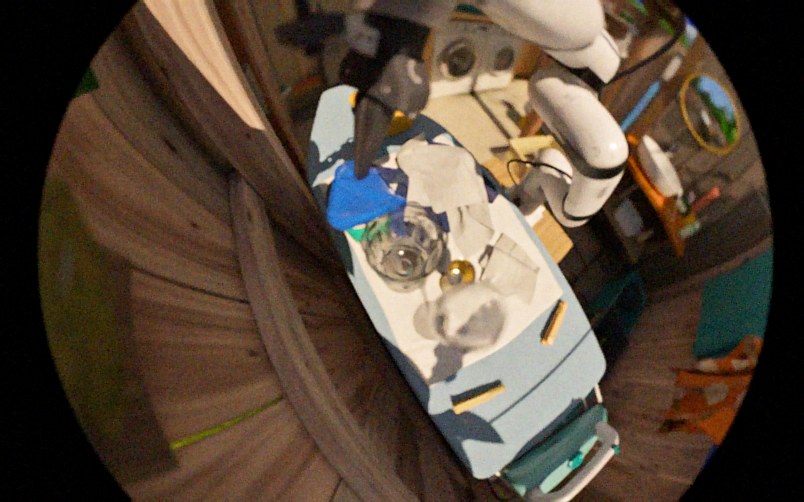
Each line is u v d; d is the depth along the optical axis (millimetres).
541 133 1593
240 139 261
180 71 104
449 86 1765
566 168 323
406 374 325
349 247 394
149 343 75
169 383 77
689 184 475
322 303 626
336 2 949
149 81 82
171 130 156
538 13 58
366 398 491
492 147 1643
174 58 81
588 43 71
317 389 242
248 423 131
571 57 117
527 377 318
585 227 1420
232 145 259
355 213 250
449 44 1299
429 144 466
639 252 948
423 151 439
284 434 165
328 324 572
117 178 66
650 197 621
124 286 61
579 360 322
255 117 247
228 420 111
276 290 292
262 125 269
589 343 332
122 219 74
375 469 211
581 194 218
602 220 1317
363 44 107
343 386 411
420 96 147
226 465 73
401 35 106
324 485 147
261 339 242
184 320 126
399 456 396
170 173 155
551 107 185
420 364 329
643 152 580
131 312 62
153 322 88
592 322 928
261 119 270
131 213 87
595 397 722
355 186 265
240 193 315
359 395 461
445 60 1407
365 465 201
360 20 1149
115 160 59
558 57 130
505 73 1816
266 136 289
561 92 166
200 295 164
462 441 281
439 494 383
